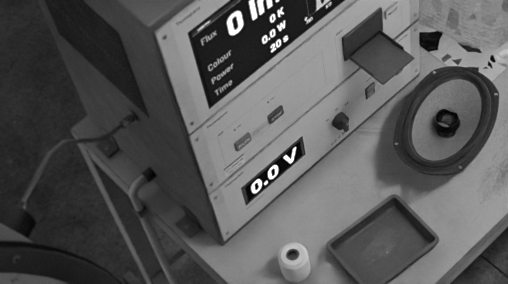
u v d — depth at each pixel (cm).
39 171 153.1
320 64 170.9
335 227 185.5
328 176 191.1
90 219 275.5
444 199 187.8
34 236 273.2
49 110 295.0
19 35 310.4
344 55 174.1
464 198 187.7
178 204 187.9
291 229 185.5
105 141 196.4
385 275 179.9
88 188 280.6
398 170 191.3
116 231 273.3
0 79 301.7
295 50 162.9
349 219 186.2
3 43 309.0
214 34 144.3
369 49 176.2
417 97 188.6
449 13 210.1
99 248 270.8
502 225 188.0
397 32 183.9
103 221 275.1
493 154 192.4
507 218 187.3
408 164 182.0
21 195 280.1
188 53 142.6
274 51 158.2
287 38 158.8
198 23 140.3
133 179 192.1
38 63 304.3
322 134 185.8
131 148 187.4
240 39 149.7
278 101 168.0
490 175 190.1
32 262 116.0
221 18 143.3
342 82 180.4
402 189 189.1
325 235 184.7
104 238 272.3
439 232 184.3
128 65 151.9
